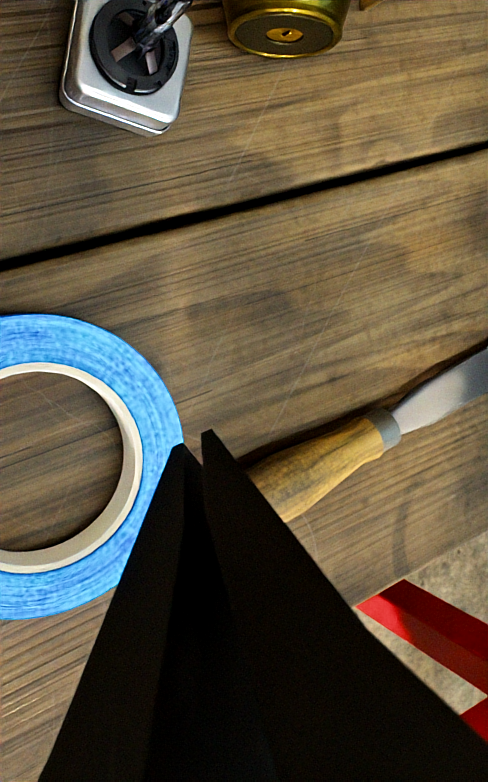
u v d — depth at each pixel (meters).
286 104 0.303
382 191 0.332
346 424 0.339
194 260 0.291
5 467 0.265
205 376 0.300
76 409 0.275
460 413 0.375
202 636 0.065
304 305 0.319
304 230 0.314
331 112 0.314
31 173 0.257
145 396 0.268
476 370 0.361
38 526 0.274
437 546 0.379
